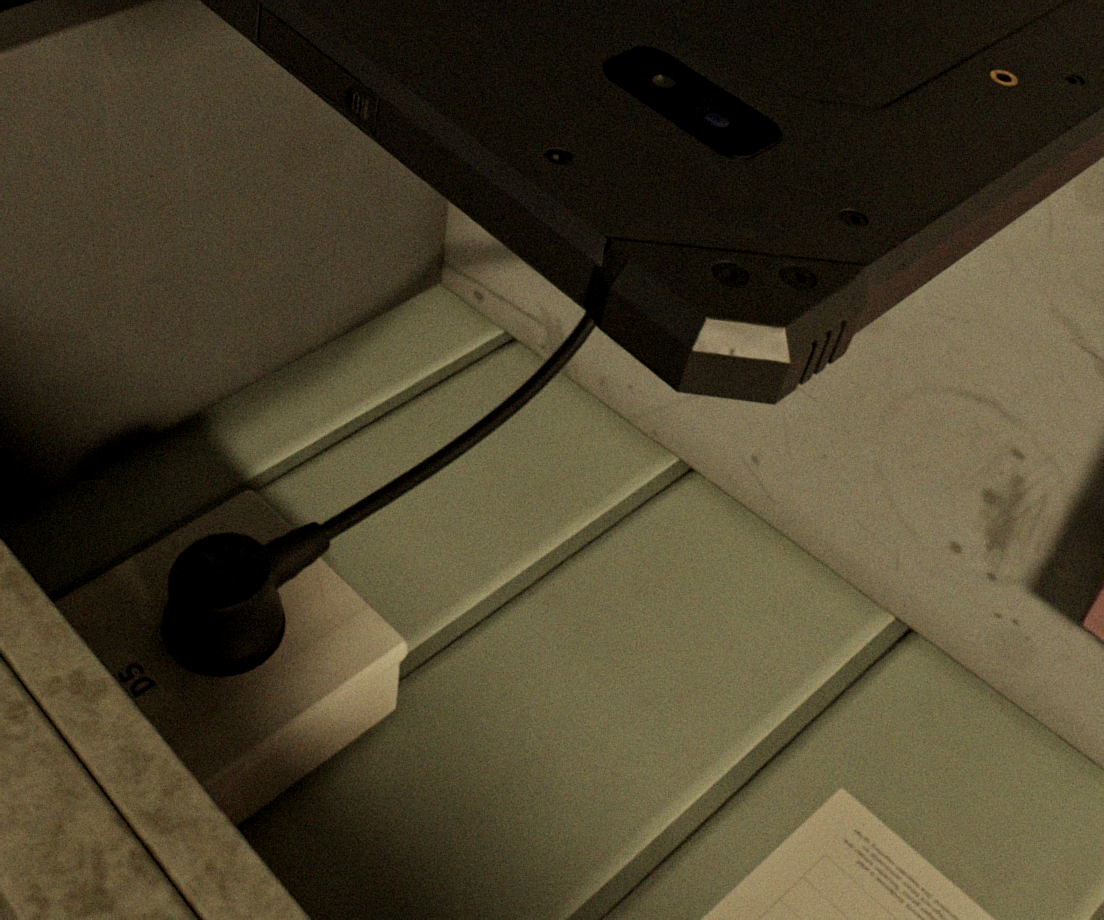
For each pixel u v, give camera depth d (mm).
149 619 464
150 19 478
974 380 455
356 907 429
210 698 441
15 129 462
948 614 496
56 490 560
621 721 483
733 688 495
